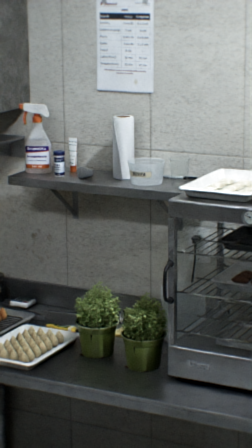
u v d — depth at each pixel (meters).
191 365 3.168
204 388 3.145
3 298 3.946
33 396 4.071
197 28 3.448
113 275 3.793
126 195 3.445
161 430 3.841
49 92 3.752
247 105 3.427
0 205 3.951
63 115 3.746
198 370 3.161
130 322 3.252
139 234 3.709
